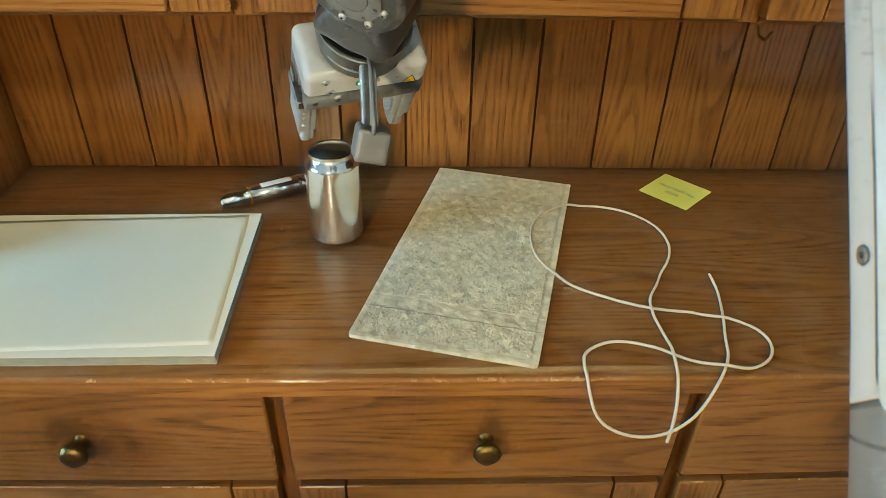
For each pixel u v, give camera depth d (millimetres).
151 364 671
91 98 953
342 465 777
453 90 963
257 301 756
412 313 738
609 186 994
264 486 799
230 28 904
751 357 697
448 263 817
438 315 737
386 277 791
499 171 1026
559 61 943
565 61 944
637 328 732
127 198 937
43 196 938
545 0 597
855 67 135
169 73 936
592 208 941
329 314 741
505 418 740
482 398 721
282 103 966
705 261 840
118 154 1004
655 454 783
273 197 938
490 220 901
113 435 739
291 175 1002
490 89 964
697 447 778
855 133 135
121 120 973
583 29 919
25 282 755
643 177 1020
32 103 954
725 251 859
